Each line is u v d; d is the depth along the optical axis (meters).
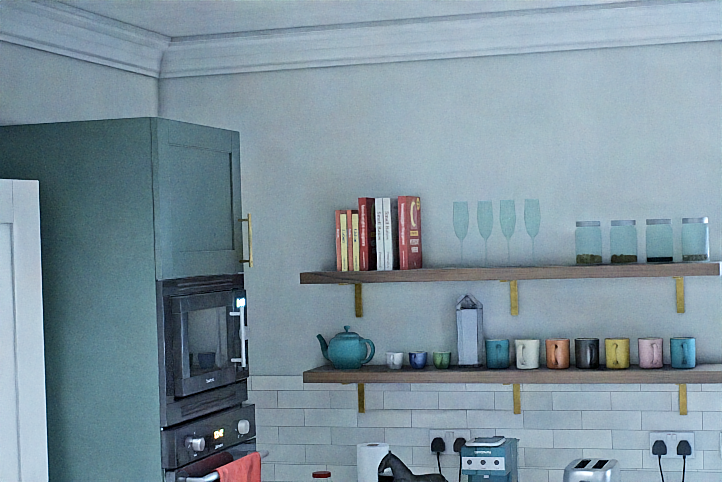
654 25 4.465
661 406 4.497
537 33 4.577
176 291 3.749
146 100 4.920
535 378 4.389
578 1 4.373
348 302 4.815
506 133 4.642
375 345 4.788
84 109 4.469
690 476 4.473
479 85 4.667
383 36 4.711
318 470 4.848
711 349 4.456
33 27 4.112
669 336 4.494
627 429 4.530
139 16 4.405
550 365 4.443
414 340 4.747
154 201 3.665
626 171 4.527
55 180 3.749
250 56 4.878
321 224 4.840
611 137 4.540
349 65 4.801
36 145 3.765
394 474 4.267
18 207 3.616
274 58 4.855
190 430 3.755
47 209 3.758
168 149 3.724
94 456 3.727
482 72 4.663
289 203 4.873
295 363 4.875
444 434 4.703
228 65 4.910
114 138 3.695
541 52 4.604
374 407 4.784
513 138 4.636
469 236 4.685
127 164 3.685
